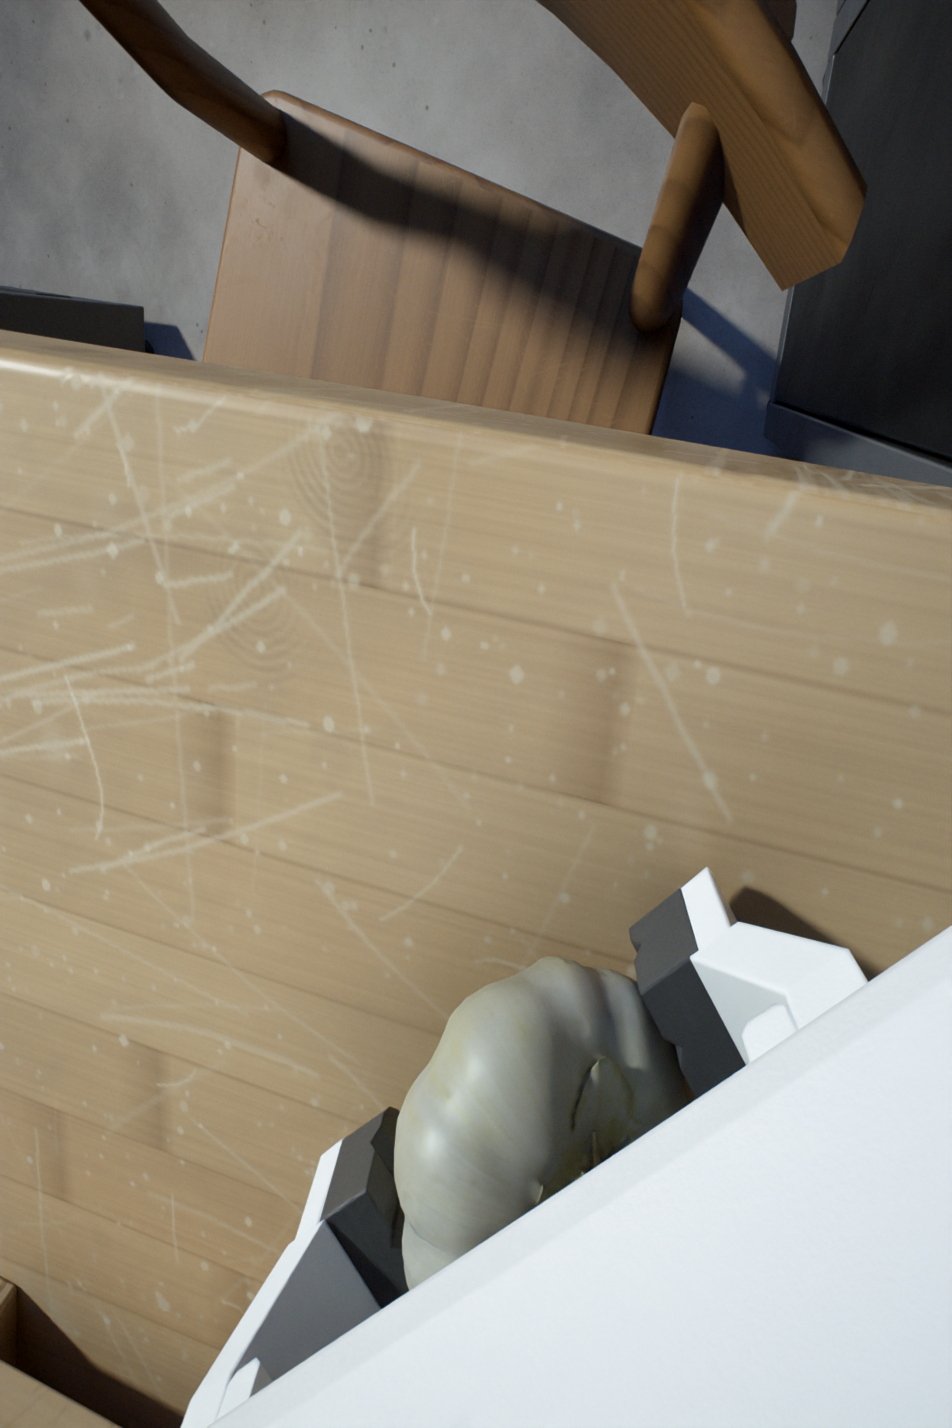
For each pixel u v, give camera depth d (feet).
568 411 1.921
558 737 0.395
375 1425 0.218
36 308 2.874
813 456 2.119
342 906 0.451
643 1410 0.170
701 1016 0.336
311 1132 0.499
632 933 0.376
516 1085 0.322
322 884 0.450
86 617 0.445
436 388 1.984
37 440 0.425
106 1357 0.609
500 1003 0.344
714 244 3.076
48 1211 0.583
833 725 0.361
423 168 1.865
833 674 0.356
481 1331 0.216
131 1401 0.615
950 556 0.333
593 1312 0.197
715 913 0.340
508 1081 0.323
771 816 0.378
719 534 0.353
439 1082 0.340
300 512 0.398
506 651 0.390
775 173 0.728
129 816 0.472
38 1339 0.624
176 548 0.420
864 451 1.653
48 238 3.733
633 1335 0.185
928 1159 0.167
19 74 3.574
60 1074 0.543
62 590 0.445
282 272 2.005
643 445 0.393
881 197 1.790
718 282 3.105
